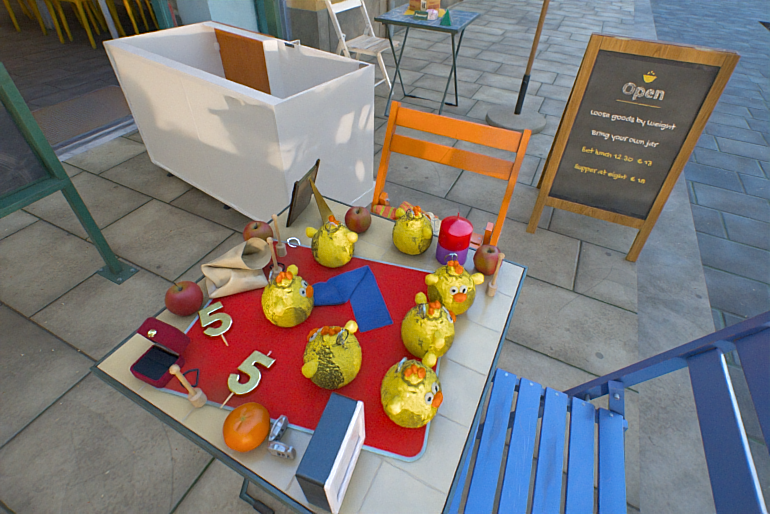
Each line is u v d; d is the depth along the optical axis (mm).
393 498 515
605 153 1787
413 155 1289
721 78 1524
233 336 688
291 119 1464
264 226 833
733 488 553
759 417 577
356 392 619
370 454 554
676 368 771
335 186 1879
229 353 662
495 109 3181
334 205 1000
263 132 1502
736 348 671
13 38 4316
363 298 762
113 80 3483
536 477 770
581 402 890
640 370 812
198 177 2051
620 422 859
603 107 1716
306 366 564
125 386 619
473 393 630
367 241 900
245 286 748
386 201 1369
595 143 1786
